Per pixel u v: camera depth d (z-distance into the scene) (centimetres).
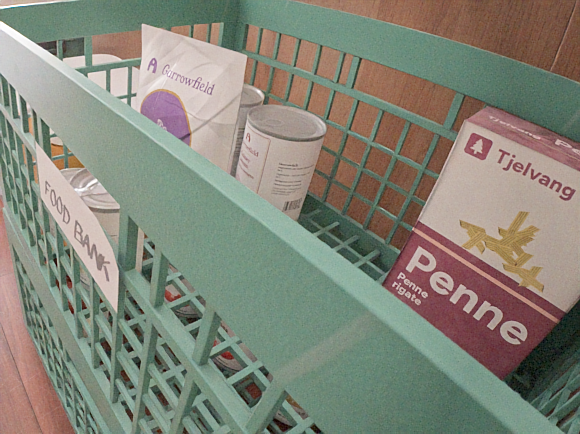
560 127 20.7
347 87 37.7
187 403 14.7
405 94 47.2
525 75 22.3
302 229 8.2
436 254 25.5
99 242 18.3
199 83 33.3
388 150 35.1
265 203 9.0
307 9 39.5
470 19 37.0
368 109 53.0
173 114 35.8
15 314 62.9
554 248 17.8
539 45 30.9
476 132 21.4
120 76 74.8
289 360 8.5
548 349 22.8
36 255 38.3
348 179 58.9
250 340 9.7
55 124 20.8
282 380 8.8
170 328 14.6
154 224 13.3
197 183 10.4
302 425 23.7
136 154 13.3
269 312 8.8
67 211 22.1
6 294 66.6
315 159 38.2
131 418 47.7
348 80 37.4
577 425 11.5
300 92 63.7
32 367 54.6
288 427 44.8
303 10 40.0
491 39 35.4
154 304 15.3
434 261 25.7
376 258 38.9
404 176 49.9
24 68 24.0
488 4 34.7
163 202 12.4
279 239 8.1
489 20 35.1
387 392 6.1
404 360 5.7
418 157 47.4
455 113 28.2
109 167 15.6
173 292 58.9
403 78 46.9
